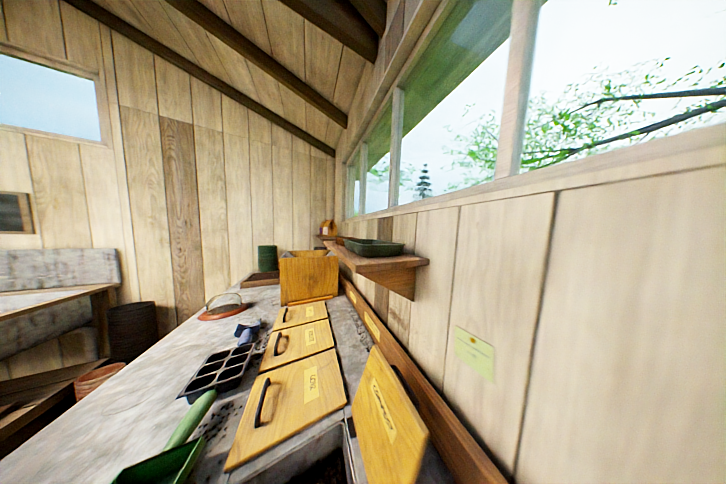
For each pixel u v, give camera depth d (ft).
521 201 0.681
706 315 0.365
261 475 0.827
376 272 1.125
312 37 2.382
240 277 4.393
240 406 1.111
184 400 1.140
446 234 1.050
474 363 0.863
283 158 4.606
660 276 0.412
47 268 2.868
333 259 2.899
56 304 2.477
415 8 1.354
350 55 2.463
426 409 1.019
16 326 2.177
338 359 1.541
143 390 1.197
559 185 0.575
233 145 4.032
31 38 2.635
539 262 0.628
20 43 2.595
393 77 1.897
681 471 0.389
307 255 3.505
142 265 3.490
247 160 4.203
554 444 0.589
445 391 1.057
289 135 4.621
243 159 4.160
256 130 4.231
